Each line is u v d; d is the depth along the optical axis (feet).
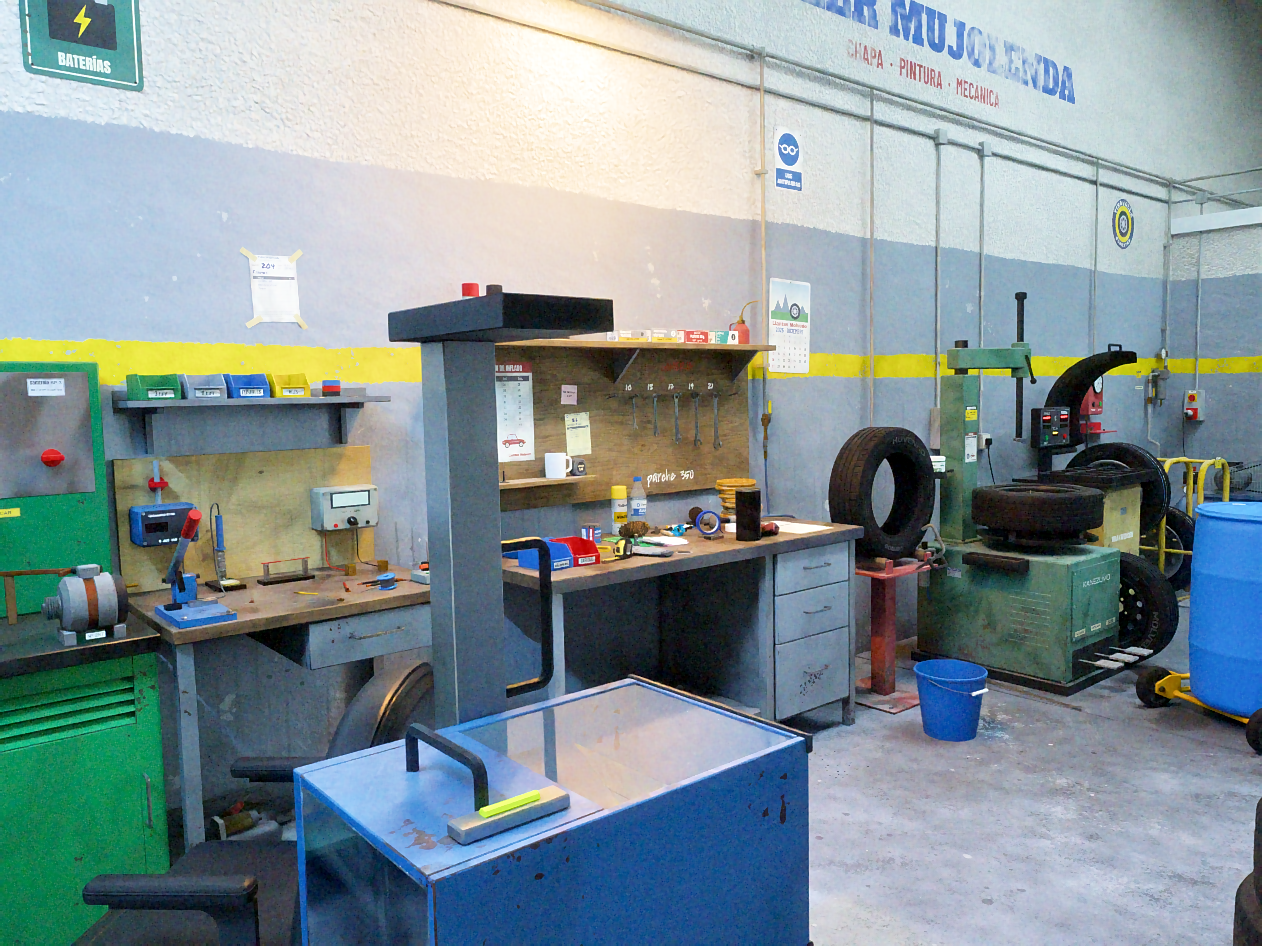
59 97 8.652
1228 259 23.669
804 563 12.415
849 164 15.987
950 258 18.078
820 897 8.819
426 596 9.048
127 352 9.117
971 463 16.371
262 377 9.497
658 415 13.427
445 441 3.102
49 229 8.655
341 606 8.508
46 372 8.327
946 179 17.856
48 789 7.220
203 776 9.770
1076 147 21.049
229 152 9.619
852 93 15.941
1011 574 14.936
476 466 3.171
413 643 9.014
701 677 13.244
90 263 8.879
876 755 12.193
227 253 9.657
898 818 10.400
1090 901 8.656
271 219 9.921
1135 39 22.650
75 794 7.339
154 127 9.167
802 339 15.432
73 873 7.359
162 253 9.269
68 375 8.436
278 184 9.948
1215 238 23.858
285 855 6.872
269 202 9.899
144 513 8.831
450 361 3.088
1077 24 20.791
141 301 9.172
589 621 12.912
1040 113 19.964
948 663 13.312
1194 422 24.526
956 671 13.265
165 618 8.025
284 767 7.181
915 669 12.898
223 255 9.633
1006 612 15.046
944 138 17.516
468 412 3.140
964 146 18.188
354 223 10.500
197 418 9.554
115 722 7.513
